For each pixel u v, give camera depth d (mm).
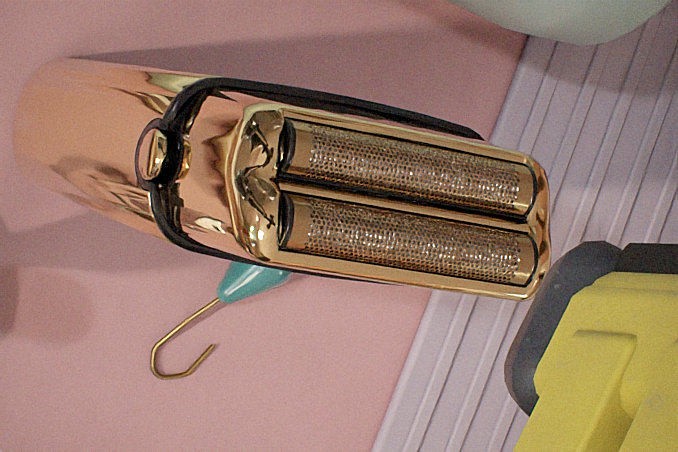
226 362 364
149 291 354
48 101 319
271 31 359
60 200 343
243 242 246
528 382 122
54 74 324
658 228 404
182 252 356
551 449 114
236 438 367
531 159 271
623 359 113
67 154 304
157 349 356
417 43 374
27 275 342
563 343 120
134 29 345
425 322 381
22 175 339
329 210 249
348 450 380
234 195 246
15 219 339
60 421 349
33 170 326
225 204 248
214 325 362
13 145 336
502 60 385
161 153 263
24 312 343
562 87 389
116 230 349
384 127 259
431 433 385
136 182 272
